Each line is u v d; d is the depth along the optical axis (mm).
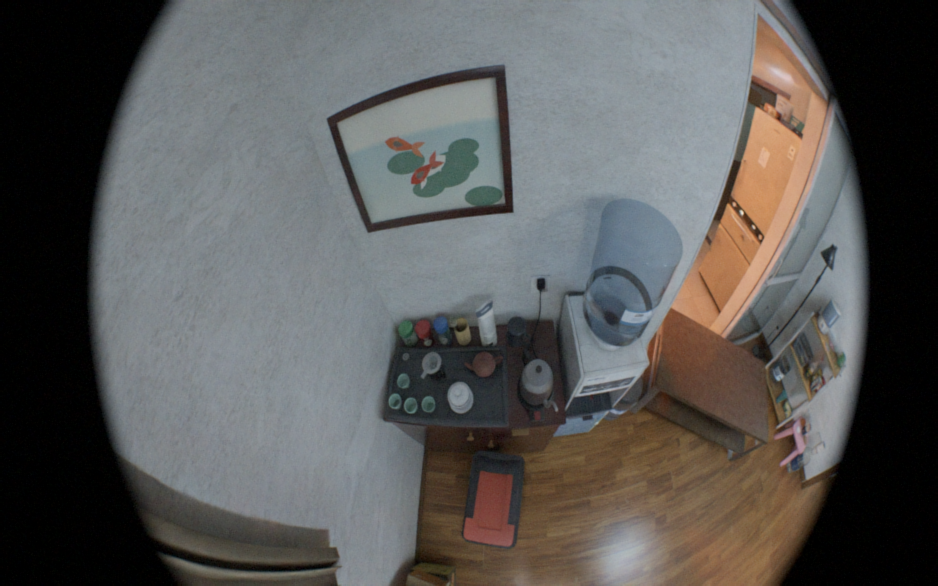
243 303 364
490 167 673
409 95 532
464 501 1259
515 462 1017
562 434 1355
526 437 1031
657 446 1195
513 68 489
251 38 243
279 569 210
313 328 622
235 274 342
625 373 753
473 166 673
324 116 547
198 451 168
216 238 284
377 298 1057
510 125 594
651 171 619
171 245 165
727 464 857
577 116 554
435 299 1085
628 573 732
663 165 594
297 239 563
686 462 1036
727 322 1211
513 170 683
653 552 755
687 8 247
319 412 593
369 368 935
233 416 286
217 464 205
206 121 202
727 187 2109
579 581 802
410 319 1197
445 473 1388
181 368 175
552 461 1342
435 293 1058
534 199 743
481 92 530
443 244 880
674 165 583
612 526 973
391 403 921
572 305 937
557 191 717
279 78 390
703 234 736
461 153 647
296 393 510
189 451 145
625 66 431
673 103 454
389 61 471
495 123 585
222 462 219
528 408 889
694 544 644
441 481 1355
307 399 551
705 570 467
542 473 1306
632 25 349
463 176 695
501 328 1149
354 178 687
